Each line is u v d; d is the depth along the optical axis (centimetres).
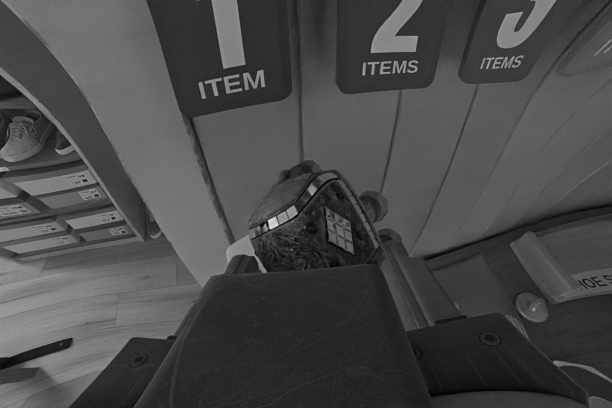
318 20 18.7
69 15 14.5
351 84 17.7
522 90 27.0
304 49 20.3
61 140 102.9
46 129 112.6
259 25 14.0
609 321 42.0
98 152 116.2
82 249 148.8
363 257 14.6
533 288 45.2
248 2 13.0
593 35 18.3
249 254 23.0
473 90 25.9
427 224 43.1
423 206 39.1
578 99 29.9
